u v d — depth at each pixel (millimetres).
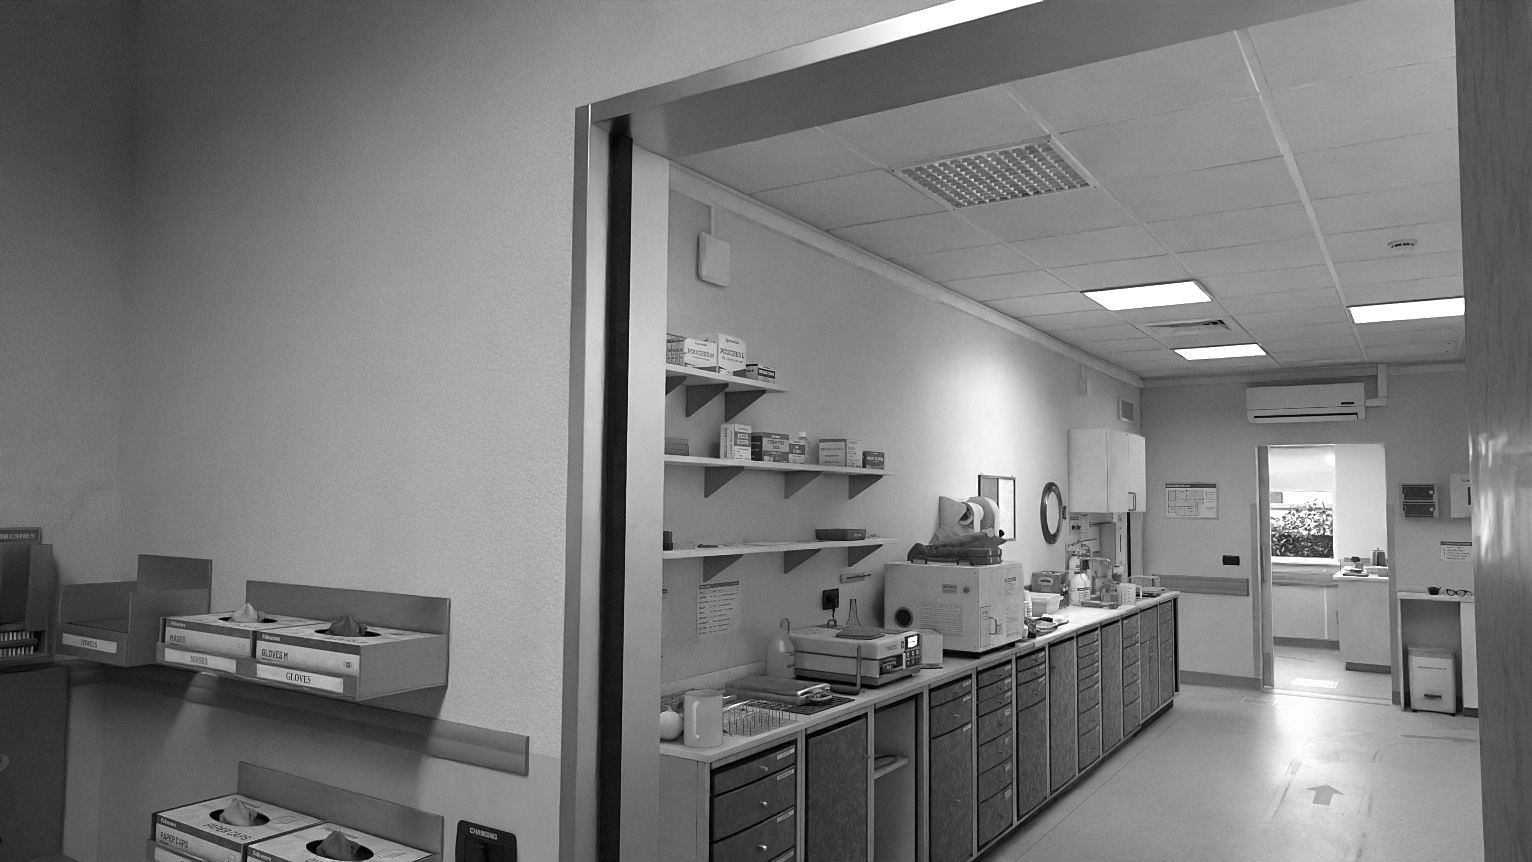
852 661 3670
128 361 1968
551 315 1333
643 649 1366
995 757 4439
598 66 1312
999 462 6101
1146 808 5211
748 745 2827
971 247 4599
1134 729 6634
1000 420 6135
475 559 1387
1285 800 5381
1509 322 526
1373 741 6755
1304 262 4818
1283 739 6782
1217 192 3752
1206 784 5671
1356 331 6745
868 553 4403
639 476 1368
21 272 1844
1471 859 4515
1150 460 9159
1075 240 4450
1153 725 7166
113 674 1913
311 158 1662
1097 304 5877
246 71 1789
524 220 1373
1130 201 3871
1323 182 3625
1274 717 7482
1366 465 10972
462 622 1394
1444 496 7927
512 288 1378
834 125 3116
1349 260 4770
